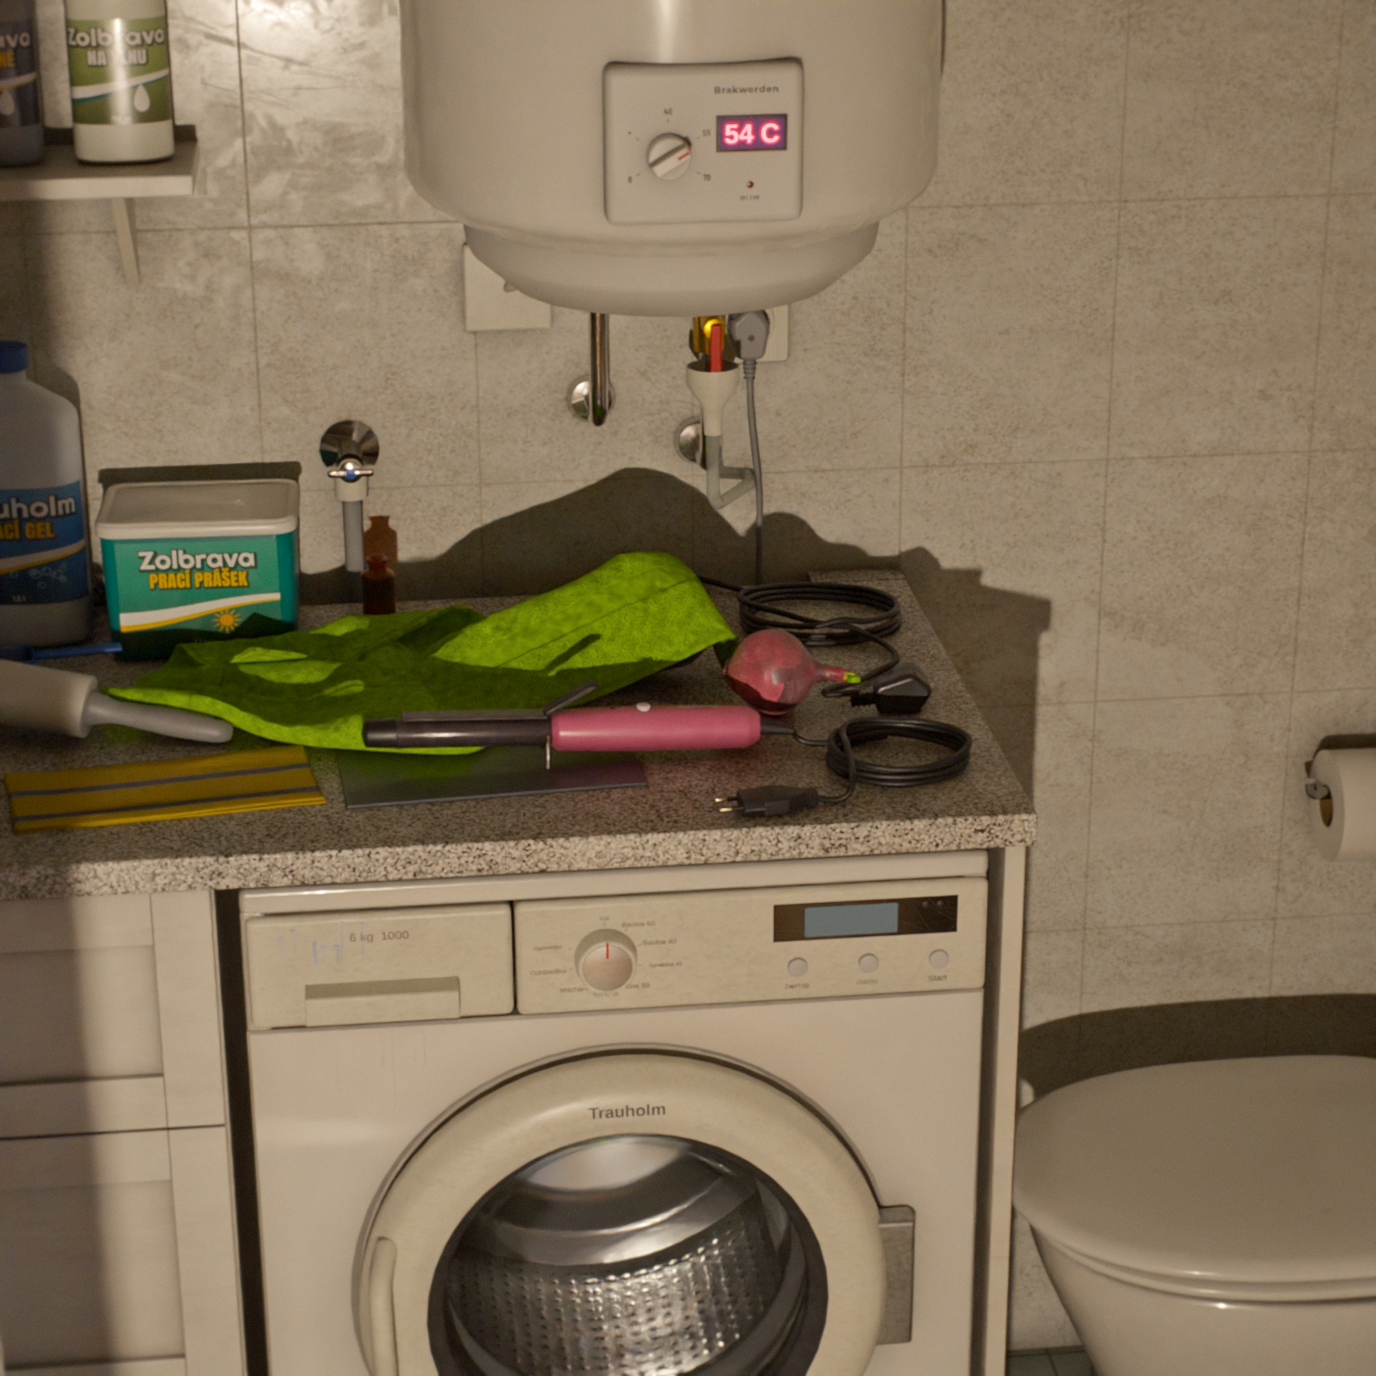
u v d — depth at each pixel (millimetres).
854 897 2386
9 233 2666
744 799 2327
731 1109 2397
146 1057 2341
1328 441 2885
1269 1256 2555
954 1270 2529
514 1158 2388
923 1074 2457
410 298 2730
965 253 2775
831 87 2270
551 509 2818
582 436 2796
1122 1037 3098
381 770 2412
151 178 2512
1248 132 2765
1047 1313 3211
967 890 2396
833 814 2333
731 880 2370
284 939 2341
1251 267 2813
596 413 2693
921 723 2460
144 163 2561
